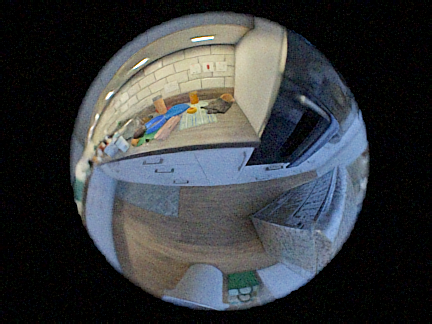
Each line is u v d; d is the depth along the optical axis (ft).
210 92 1.773
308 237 0.317
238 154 1.302
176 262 1.454
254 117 1.002
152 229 2.269
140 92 1.177
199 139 0.988
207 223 2.698
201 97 1.881
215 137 0.994
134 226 2.062
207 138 0.990
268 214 1.949
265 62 0.344
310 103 0.297
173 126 1.195
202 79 1.437
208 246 2.128
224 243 2.200
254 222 2.314
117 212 2.125
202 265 1.453
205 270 1.169
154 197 3.199
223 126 1.123
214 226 2.627
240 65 0.870
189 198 3.279
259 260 1.505
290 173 2.772
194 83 1.503
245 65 0.717
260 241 2.081
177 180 2.427
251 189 3.402
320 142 0.627
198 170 1.775
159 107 1.398
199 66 1.084
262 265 1.282
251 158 1.425
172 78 1.226
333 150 1.181
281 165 1.856
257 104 0.834
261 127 0.894
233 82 1.543
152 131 1.196
